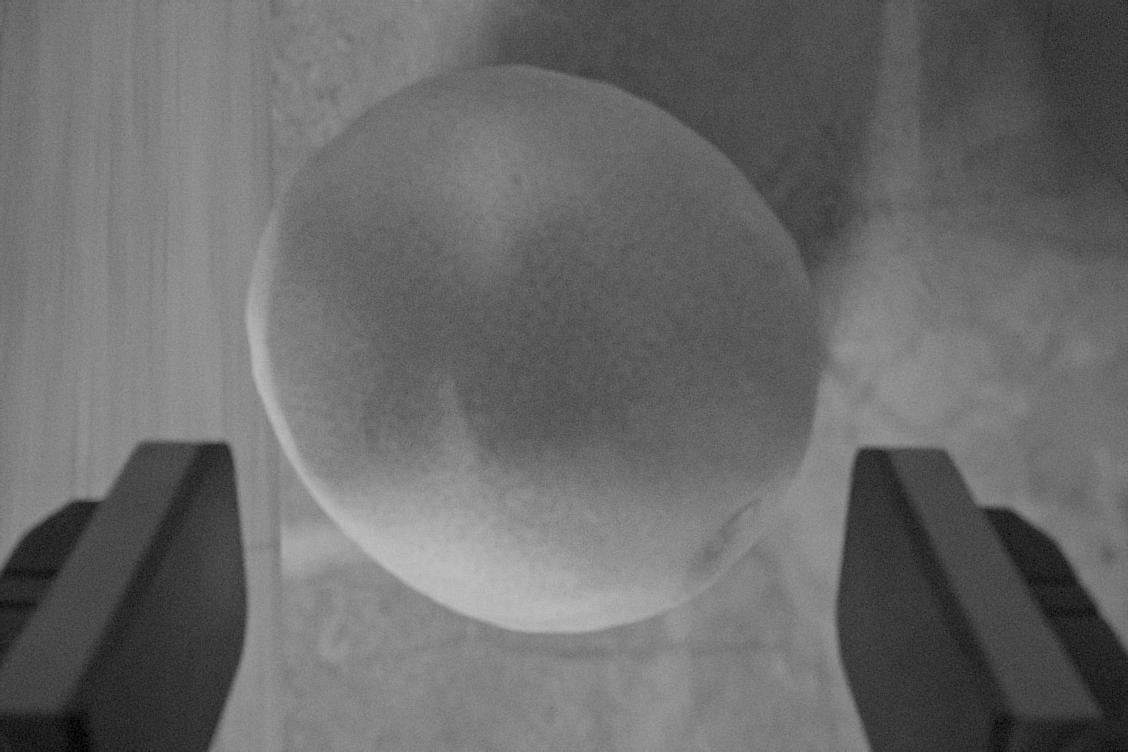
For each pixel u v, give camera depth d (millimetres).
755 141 193
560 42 200
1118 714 87
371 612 174
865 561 111
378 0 205
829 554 173
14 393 191
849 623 116
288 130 199
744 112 194
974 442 176
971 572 94
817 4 199
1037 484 174
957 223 186
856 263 185
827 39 197
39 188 201
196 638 103
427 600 174
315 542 178
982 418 177
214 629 109
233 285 194
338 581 176
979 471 175
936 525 100
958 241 185
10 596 97
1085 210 186
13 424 189
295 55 203
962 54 195
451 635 173
